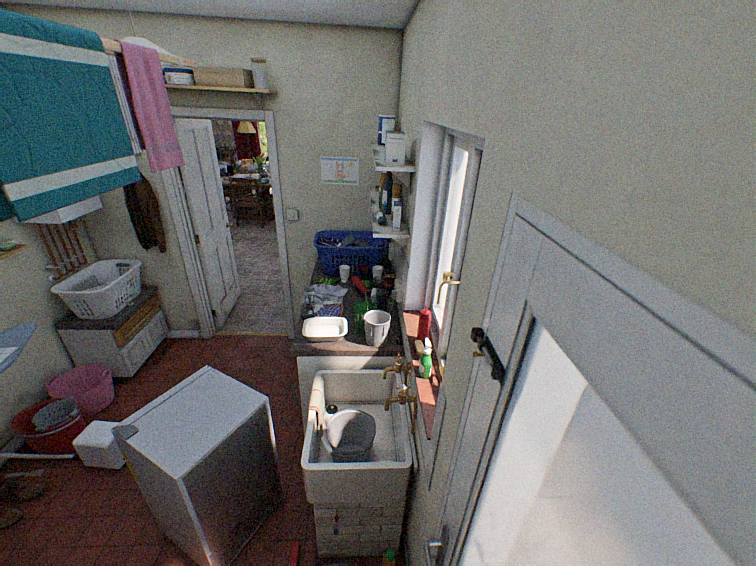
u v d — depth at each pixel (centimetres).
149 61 127.9
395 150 165.9
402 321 204.2
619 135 35.4
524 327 56.3
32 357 236.7
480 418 74.3
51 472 214.6
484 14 75.5
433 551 116.8
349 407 199.3
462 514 85.7
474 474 77.5
